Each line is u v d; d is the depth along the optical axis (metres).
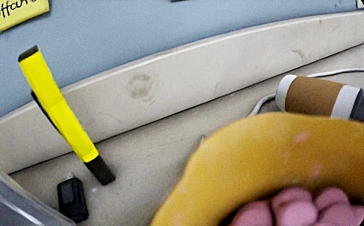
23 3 0.166
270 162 0.104
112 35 0.227
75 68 0.233
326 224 0.070
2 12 0.159
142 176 0.217
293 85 0.206
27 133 0.232
